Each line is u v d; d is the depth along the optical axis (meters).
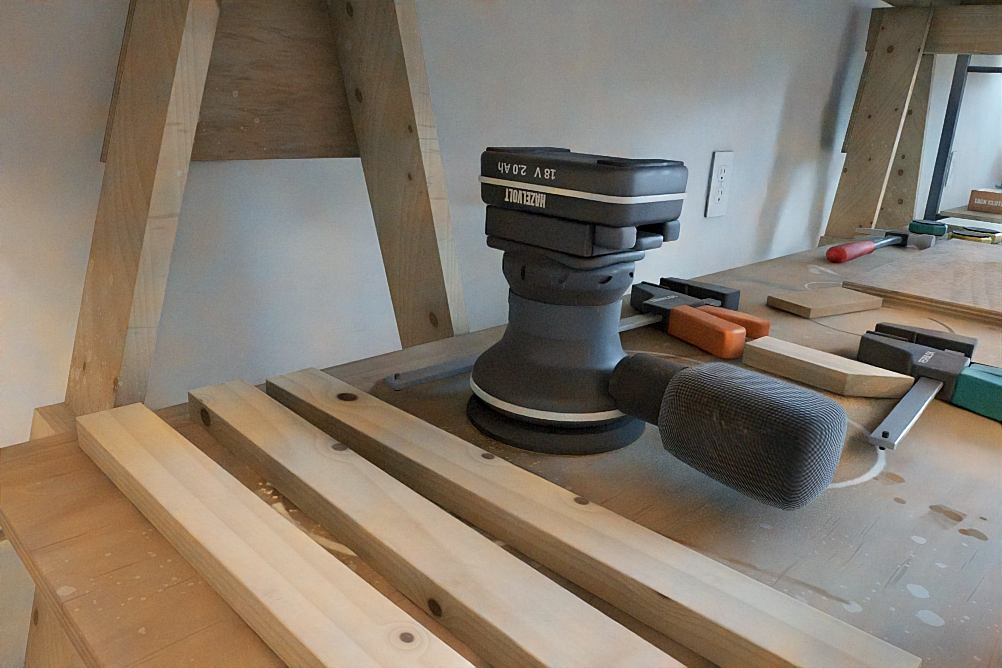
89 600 0.298
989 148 2.813
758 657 0.270
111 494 0.377
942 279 0.963
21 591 0.593
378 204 0.670
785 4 1.319
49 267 0.564
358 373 0.565
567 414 0.442
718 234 1.346
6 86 0.514
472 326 0.930
